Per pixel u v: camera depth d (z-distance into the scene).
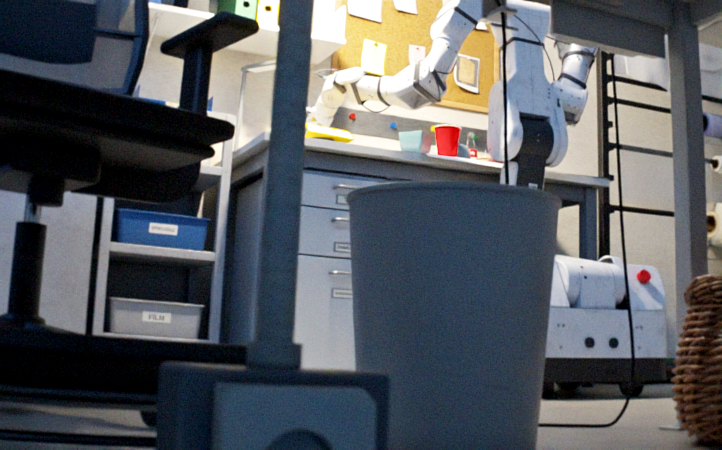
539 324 0.971
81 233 2.641
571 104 2.926
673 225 4.278
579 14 1.471
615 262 2.535
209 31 1.555
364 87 2.940
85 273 2.621
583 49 2.997
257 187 2.984
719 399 1.068
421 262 0.936
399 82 2.827
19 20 1.611
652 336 2.444
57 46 1.638
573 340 2.332
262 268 0.501
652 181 4.272
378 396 0.487
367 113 3.633
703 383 1.096
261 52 3.443
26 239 1.323
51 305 2.552
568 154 4.068
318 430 0.445
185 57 1.645
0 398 0.801
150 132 1.311
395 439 0.915
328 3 3.662
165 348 0.644
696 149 1.477
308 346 2.639
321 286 2.700
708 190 4.438
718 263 4.369
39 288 1.327
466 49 3.917
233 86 3.396
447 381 0.909
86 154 1.340
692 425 1.108
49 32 1.647
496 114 2.858
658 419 1.581
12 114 1.157
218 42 1.608
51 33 1.637
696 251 1.430
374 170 2.875
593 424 1.417
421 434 0.904
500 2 1.508
